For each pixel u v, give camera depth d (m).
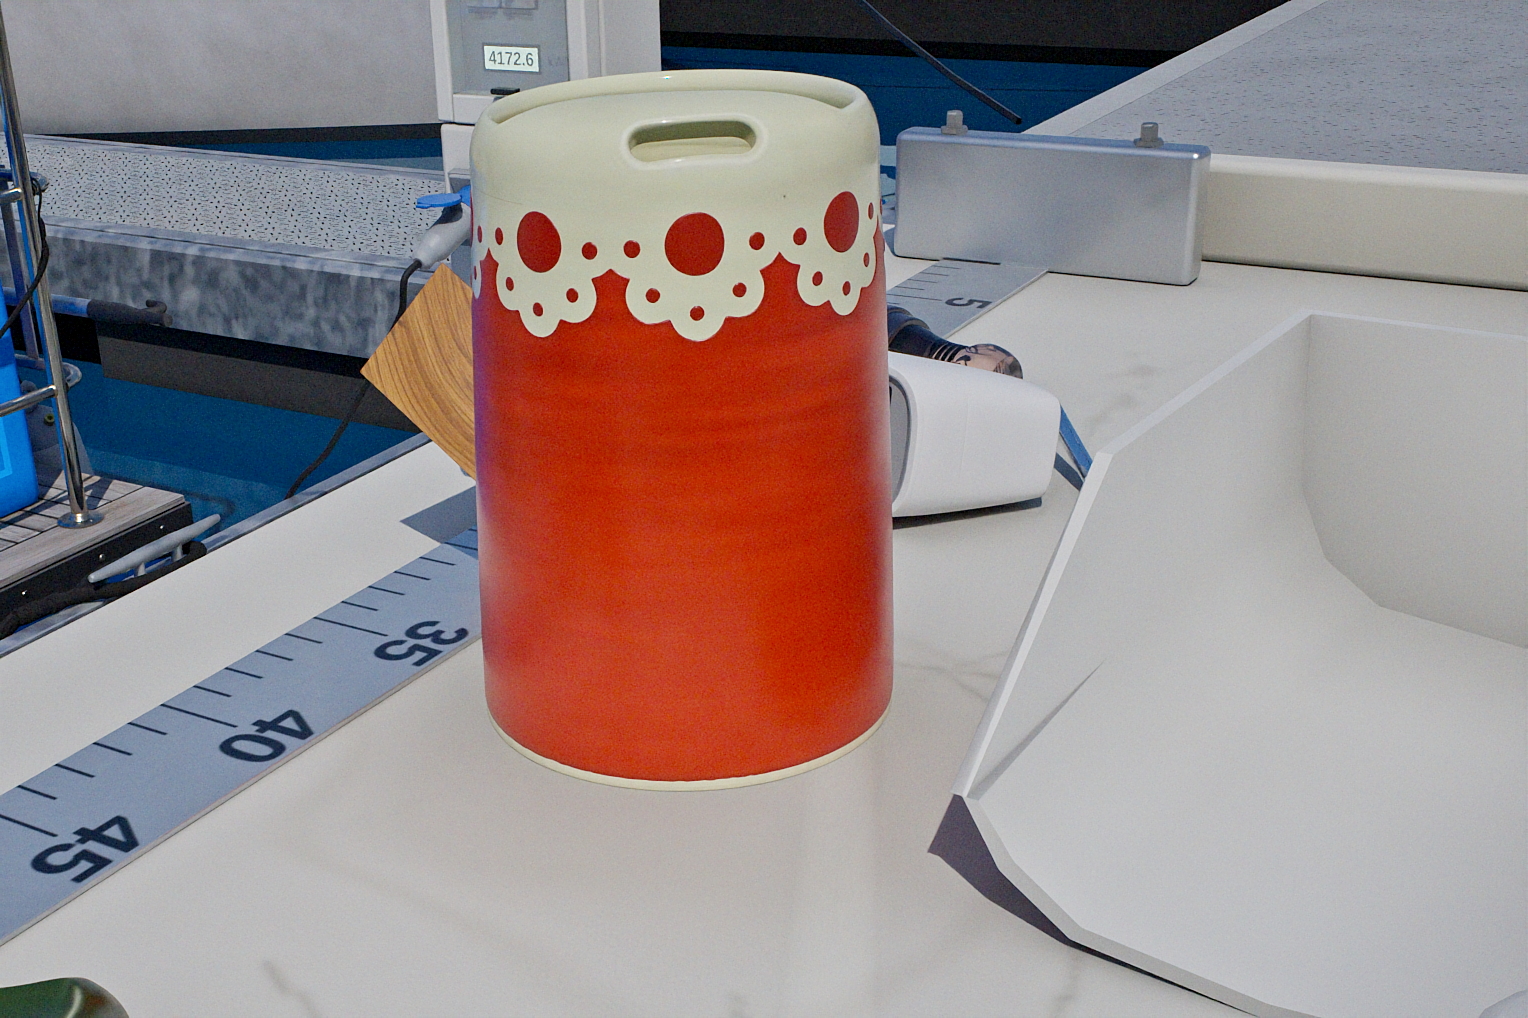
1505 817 0.340
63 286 4.887
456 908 0.340
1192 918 0.317
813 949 0.323
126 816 0.372
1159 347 0.603
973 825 0.355
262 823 0.370
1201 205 0.652
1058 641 0.333
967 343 0.618
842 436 0.354
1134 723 0.351
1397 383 0.395
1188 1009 0.303
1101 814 0.334
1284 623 0.396
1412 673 0.390
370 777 0.384
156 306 2.939
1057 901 0.316
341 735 0.401
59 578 2.903
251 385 4.721
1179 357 0.593
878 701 0.387
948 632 0.429
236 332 4.608
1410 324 0.390
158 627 0.455
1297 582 0.407
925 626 0.432
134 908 0.346
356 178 5.196
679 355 0.337
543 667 0.373
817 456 0.351
